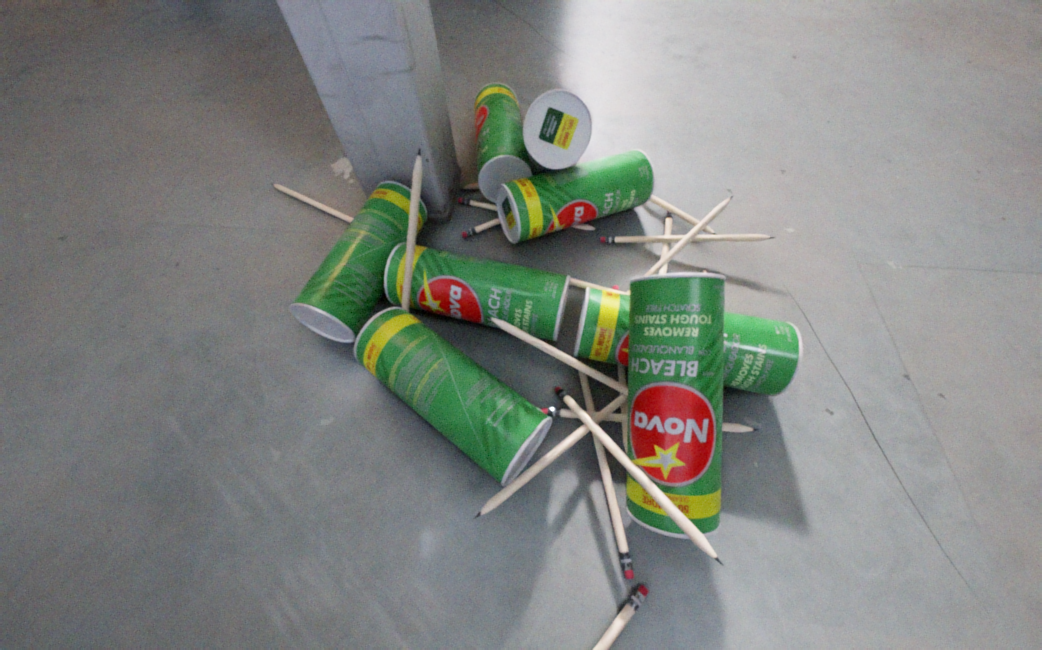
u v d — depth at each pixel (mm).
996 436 336
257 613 285
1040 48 659
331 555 303
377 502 322
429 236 474
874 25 715
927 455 329
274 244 474
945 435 337
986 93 596
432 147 404
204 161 561
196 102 642
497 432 283
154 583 296
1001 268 427
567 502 318
